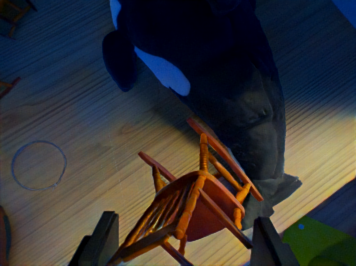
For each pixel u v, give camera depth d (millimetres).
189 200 134
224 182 383
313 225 1262
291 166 393
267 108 328
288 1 438
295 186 378
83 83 395
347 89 418
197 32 322
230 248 368
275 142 342
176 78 343
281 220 379
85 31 409
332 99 414
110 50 375
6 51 396
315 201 386
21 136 377
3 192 364
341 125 408
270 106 330
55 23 408
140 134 387
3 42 398
